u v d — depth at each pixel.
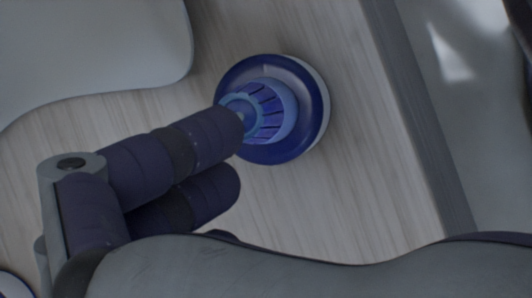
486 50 1.213
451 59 1.220
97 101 0.437
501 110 1.215
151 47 0.418
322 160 0.424
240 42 0.426
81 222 0.226
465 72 1.219
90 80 0.433
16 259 0.448
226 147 0.288
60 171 0.254
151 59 0.421
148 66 0.423
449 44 1.219
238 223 0.432
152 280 0.196
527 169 1.215
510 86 1.211
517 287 0.165
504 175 1.220
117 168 0.261
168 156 0.272
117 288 0.199
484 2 1.209
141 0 0.407
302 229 0.428
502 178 1.221
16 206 0.447
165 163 0.270
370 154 0.421
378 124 0.420
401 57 0.853
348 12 0.418
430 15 1.220
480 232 0.180
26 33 0.428
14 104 0.438
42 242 0.271
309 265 0.190
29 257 0.447
